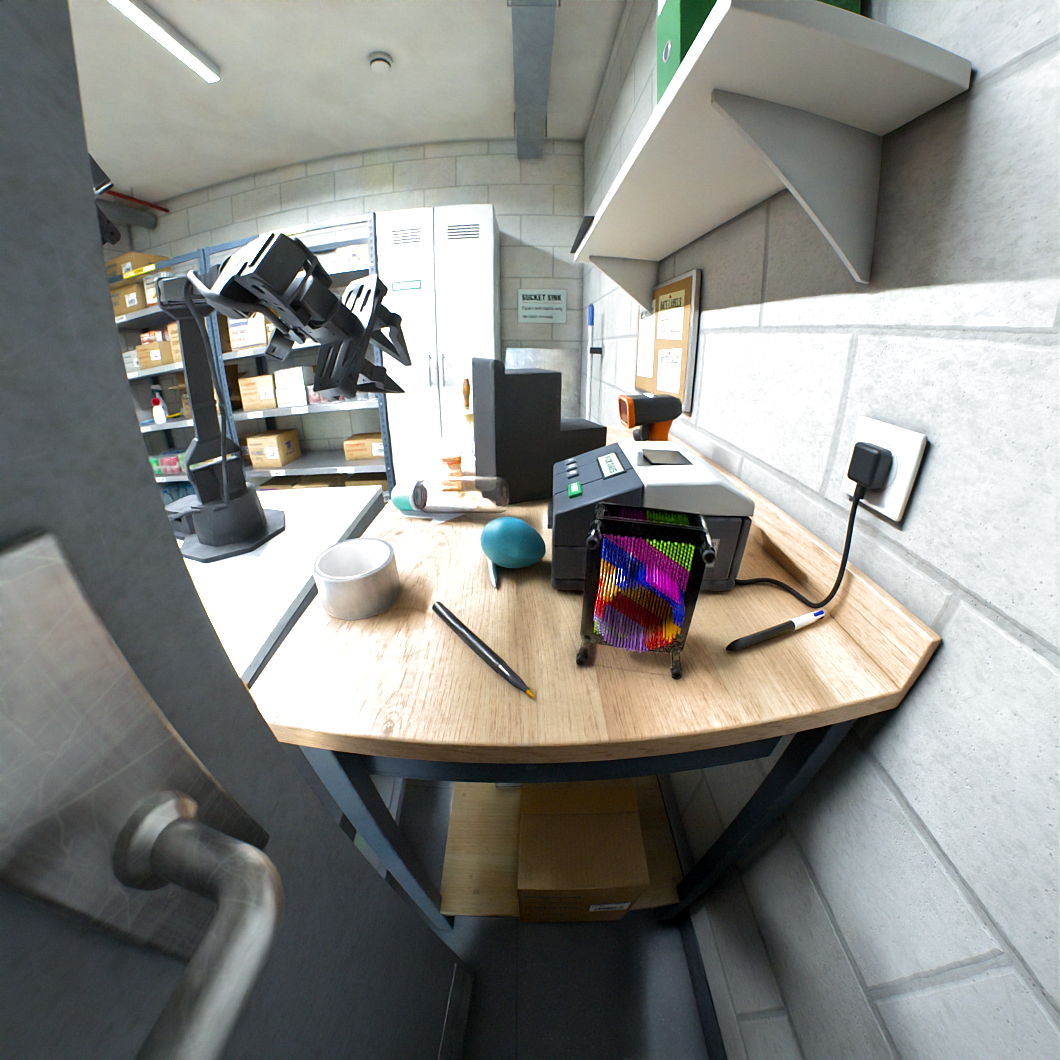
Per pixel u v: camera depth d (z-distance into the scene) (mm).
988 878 151
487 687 295
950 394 222
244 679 330
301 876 149
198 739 106
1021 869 134
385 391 438
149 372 1836
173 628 102
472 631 358
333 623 358
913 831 219
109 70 728
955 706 209
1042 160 121
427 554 490
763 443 522
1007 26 111
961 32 135
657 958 573
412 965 271
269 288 259
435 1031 311
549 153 1813
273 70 973
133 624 87
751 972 372
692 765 371
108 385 76
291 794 154
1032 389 158
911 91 164
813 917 300
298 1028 116
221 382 1918
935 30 150
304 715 254
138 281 1660
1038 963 107
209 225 1849
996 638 184
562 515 373
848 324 327
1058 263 129
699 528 276
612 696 285
